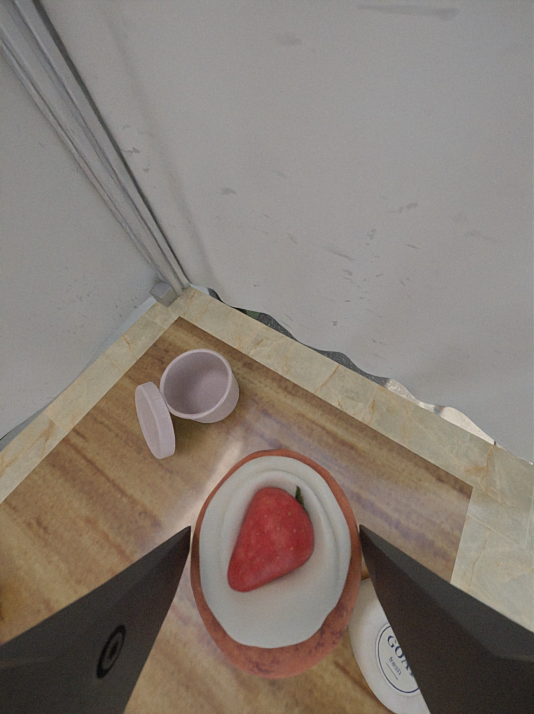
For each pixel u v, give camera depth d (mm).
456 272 151
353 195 144
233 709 198
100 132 212
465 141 109
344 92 110
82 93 192
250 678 205
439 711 57
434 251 153
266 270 279
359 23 93
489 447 276
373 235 161
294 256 222
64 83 182
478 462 270
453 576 229
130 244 324
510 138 101
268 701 199
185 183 214
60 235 258
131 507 265
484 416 270
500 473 264
